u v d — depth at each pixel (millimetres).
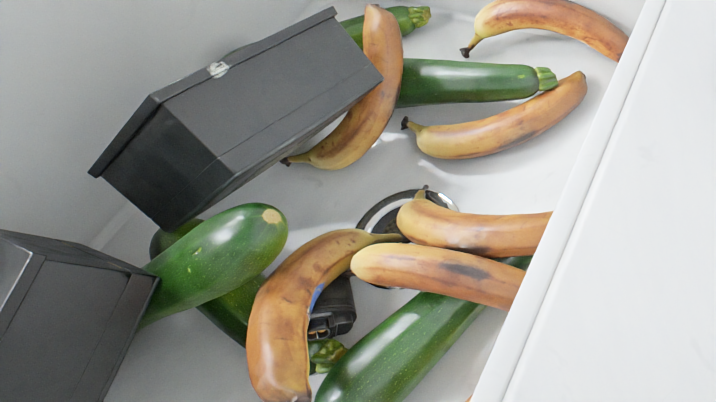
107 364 403
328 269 465
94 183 543
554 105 587
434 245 473
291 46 490
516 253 464
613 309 187
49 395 379
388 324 445
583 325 185
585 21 626
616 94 241
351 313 466
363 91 516
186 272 416
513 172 574
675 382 173
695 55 251
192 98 425
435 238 472
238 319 462
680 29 261
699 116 232
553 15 627
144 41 564
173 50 590
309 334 449
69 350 387
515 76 583
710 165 218
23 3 476
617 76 247
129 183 480
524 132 573
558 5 627
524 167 577
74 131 522
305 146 608
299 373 381
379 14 575
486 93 585
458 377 462
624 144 226
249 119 444
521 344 183
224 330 468
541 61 661
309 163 582
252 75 459
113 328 405
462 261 441
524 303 190
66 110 514
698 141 225
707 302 187
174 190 461
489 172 576
